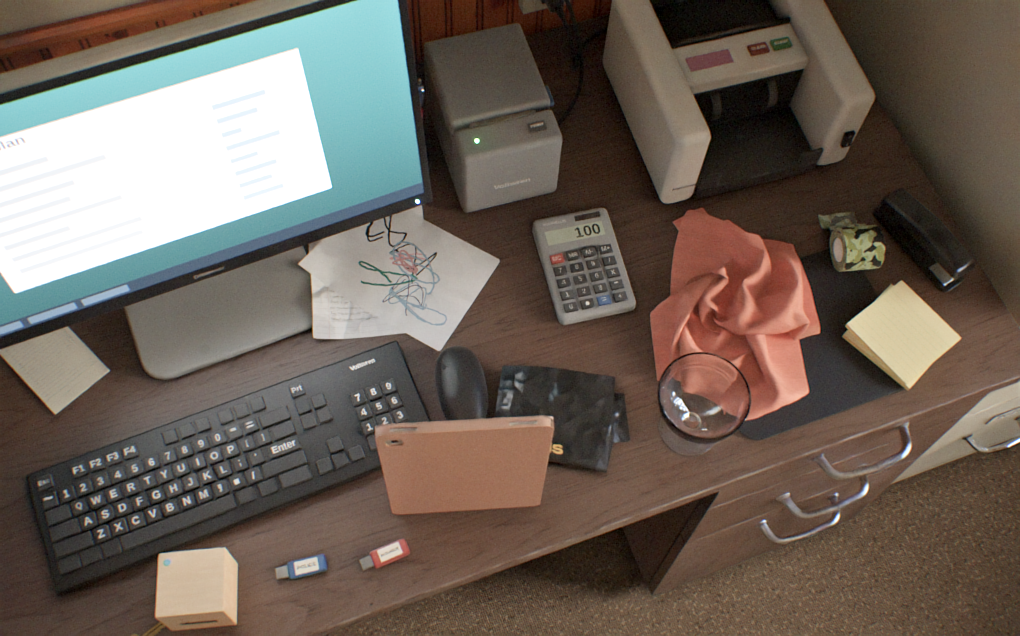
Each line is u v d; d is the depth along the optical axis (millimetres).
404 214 1397
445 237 1385
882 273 1396
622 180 1440
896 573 1976
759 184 1448
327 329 1312
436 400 1285
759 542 1830
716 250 1395
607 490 1246
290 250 1348
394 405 1259
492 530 1218
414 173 1227
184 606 1097
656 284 1371
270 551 1195
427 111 1353
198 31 971
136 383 1275
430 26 1460
